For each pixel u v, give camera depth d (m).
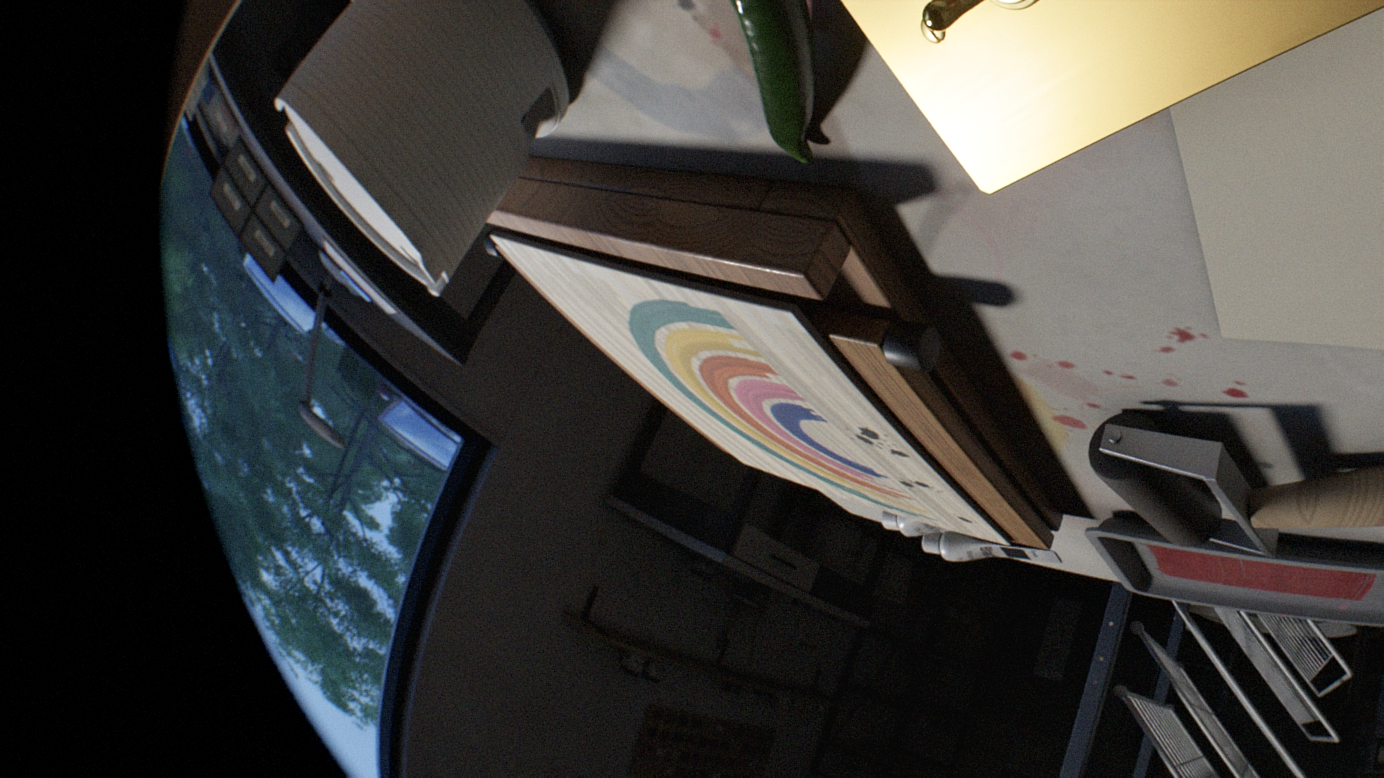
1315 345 0.239
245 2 0.661
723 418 0.422
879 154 0.214
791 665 2.864
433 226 0.161
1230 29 0.114
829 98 0.200
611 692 1.826
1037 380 0.312
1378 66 0.146
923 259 0.256
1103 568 0.616
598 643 1.828
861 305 0.266
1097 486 0.414
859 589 2.518
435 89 0.156
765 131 0.220
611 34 0.200
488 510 1.504
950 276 0.260
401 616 1.145
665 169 0.255
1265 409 0.284
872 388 0.295
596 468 1.952
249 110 0.496
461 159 0.169
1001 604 4.233
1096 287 0.242
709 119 0.222
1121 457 0.292
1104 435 0.299
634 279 0.272
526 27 0.187
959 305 0.276
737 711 2.458
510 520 1.579
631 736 1.856
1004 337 0.287
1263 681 4.716
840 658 3.250
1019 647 4.413
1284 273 0.208
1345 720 3.032
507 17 0.179
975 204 0.222
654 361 0.369
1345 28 0.141
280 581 8.075
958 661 4.006
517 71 0.187
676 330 0.307
